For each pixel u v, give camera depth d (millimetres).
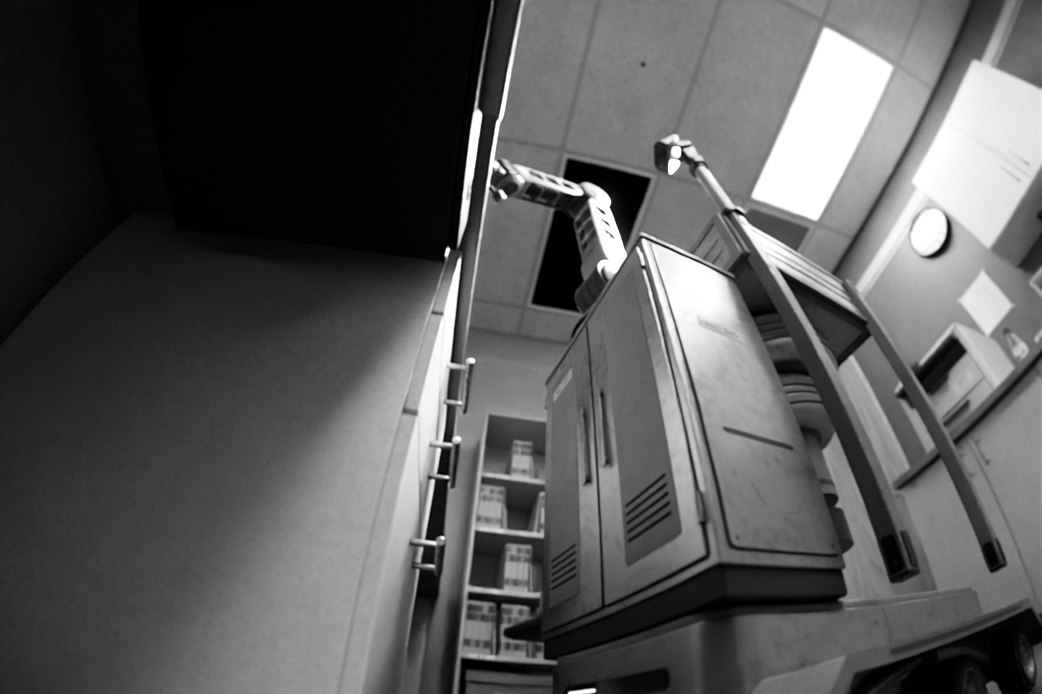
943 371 1540
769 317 839
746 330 625
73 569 242
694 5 1823
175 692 214
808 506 418
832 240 2726
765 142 2317
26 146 363
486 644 1675
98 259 504
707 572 350
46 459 294
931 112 1904
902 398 1660
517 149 2484
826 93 2037
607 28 1963
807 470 459
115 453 328
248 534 320
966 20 1456
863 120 2101
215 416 388
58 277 494
